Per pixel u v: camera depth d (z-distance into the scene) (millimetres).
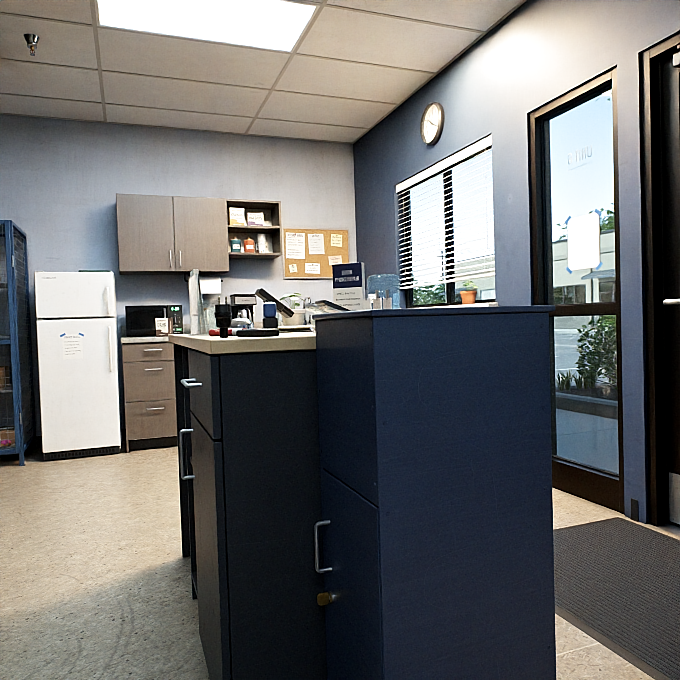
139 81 4133
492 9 3320
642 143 2568
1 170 4654
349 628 1099
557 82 3027
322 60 3896
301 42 3625
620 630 1729
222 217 4948
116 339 4528
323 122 5098
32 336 4752
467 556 1008
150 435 4517
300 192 5540
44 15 3231
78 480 3702
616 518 2679
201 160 5208
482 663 1023
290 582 1239
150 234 4744
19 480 3750
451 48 3783
